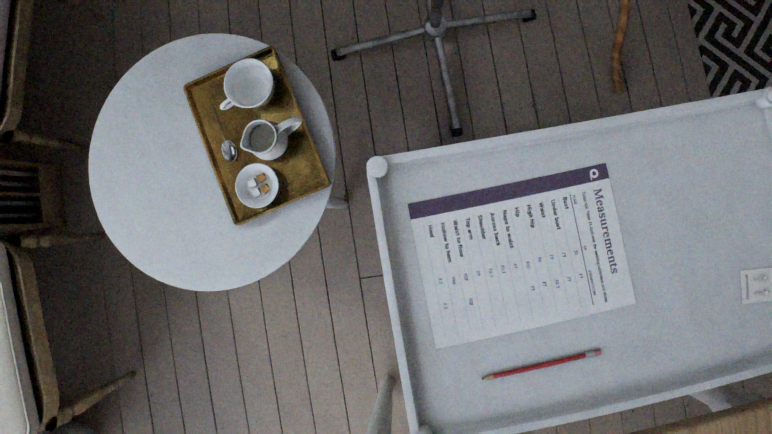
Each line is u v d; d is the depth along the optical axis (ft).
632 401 2.465
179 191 3.625
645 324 2.593
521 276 2.637
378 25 5.269
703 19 5.249
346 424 4.677
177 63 3.769
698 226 2.668
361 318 4.833
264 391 4.727
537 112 5.125
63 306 4.848
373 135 5.099
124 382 4.540
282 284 4.885
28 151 5.091
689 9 5.269
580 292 2.621
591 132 2.748
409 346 2.588
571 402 2.536
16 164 4.378
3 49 3.772
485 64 5.201
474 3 5.299
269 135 3.538
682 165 2.719
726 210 2.680
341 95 5.161
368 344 4.795
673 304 2.607
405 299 2.625
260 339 4.804
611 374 2.555
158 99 3.728
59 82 5.204
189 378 4.743
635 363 2.562
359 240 4.946
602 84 5.164
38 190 4.825
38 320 3.598
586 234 2.667
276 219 3.593
